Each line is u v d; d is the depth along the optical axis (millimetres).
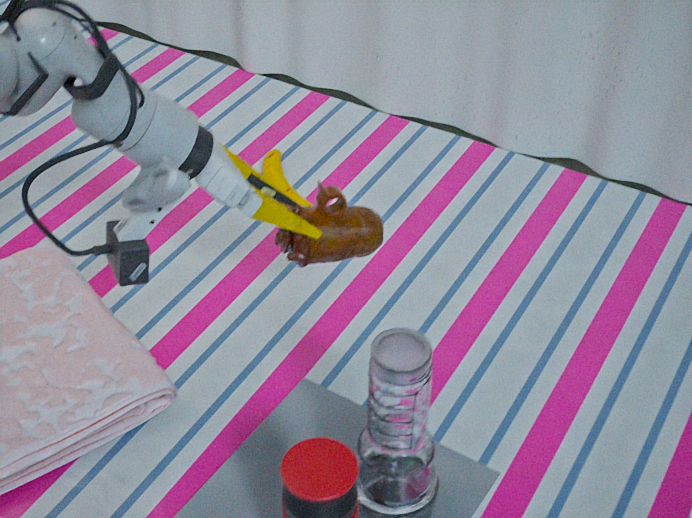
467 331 1352
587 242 1498
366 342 1335
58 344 1264
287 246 1162
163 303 1391
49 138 1704
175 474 1167
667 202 1575
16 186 1598
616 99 1543
